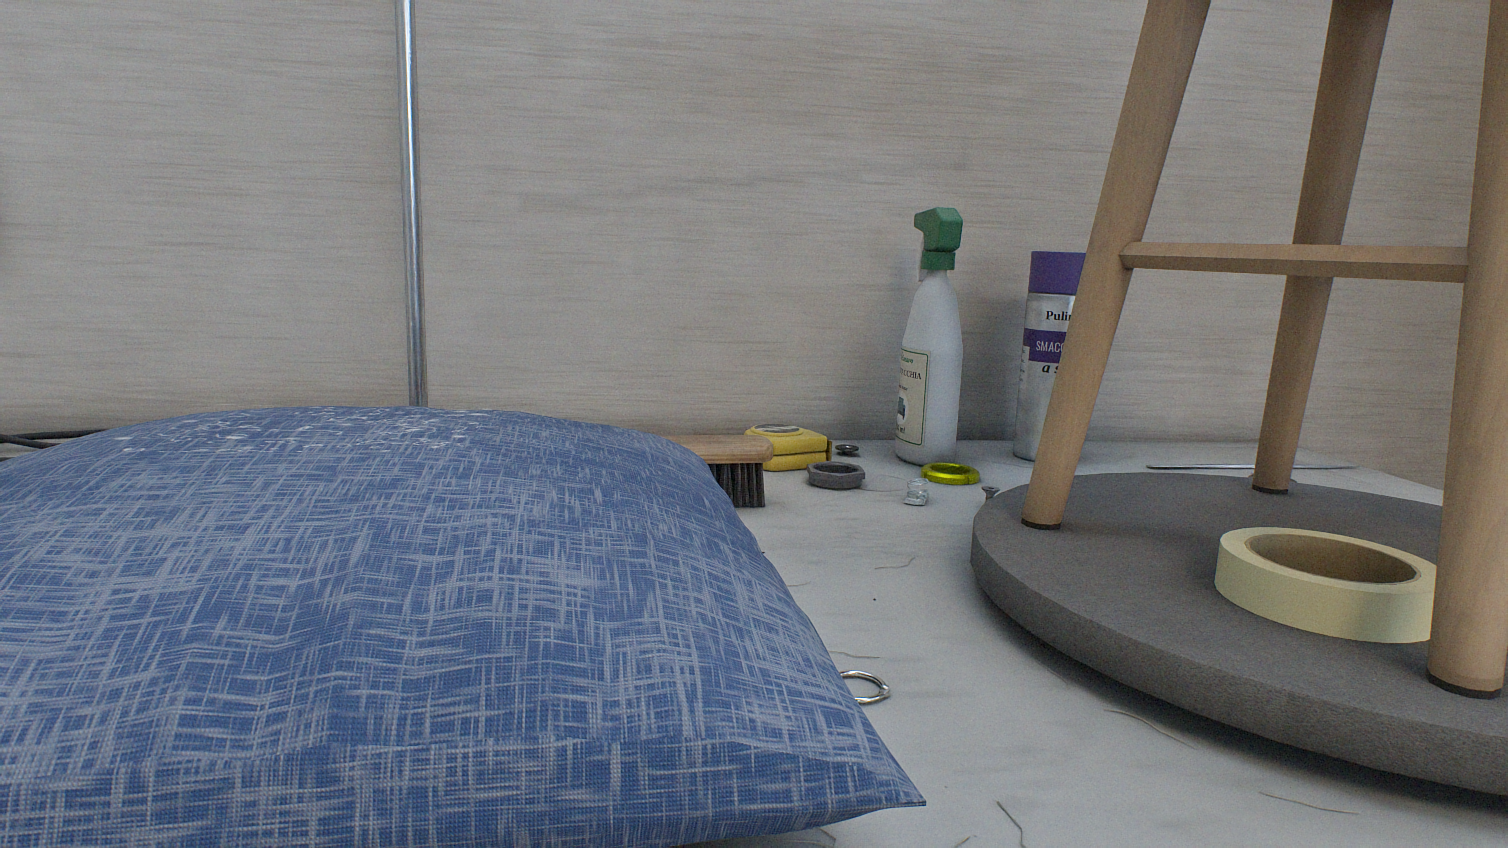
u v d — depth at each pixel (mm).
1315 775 393
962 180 1018
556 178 960
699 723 268
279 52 902
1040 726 426
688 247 992
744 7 952
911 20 977
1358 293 1109
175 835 235
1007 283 1048
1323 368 1122
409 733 253
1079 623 459
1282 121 1055
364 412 458
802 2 959
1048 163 1027
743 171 984
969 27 987
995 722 428
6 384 927
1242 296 1090
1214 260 498
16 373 926
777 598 343
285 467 359
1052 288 936
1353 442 1148
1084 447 1055
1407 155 1083
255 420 424
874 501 797
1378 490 901
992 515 626
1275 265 469
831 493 818
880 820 351
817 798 266
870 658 491
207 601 276
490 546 312
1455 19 1059
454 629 278
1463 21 1061
